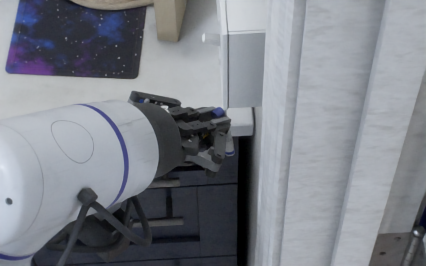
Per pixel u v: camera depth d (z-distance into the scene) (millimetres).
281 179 838
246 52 836
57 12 1349
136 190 922
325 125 758
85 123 856
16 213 773
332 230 918
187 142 995
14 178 768
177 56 1312
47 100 1278
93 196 827
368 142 760
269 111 797
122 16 1345
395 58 667
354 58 685
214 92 1282
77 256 1624
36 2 1358
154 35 1330
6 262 867
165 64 1306
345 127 762
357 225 884
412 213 897
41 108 1272
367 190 828
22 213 776
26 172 775
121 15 1345
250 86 880
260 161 906
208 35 869
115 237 976
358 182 815
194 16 1346
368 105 715
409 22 633
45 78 1296
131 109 922
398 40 649
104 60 1307
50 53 1314
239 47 829
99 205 836
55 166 802
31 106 1274
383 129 745
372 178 810
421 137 782
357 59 686
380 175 806
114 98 1279
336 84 711
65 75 1296
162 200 1474
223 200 1485
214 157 994
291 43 674
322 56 680
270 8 712
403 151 799
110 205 895
